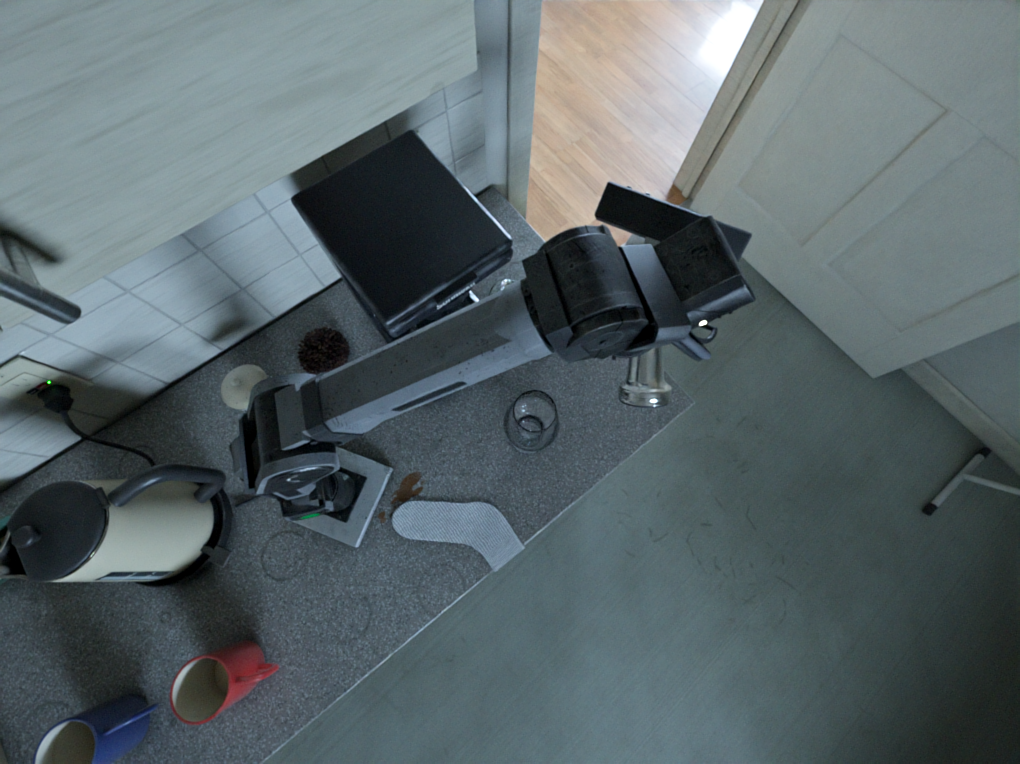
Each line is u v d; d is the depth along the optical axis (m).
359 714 1.429
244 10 0.208
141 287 0.631
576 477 0.771
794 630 1.511
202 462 0.775
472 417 0.802
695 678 1.465
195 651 0.686
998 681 1.467
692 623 1.515
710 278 0.278
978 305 1.335
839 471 1.677
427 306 0.529
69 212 0.226
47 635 0.692
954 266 1.329
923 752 1.406
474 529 0.739
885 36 1.146
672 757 1.399
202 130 0.236
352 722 1.423
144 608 0.704
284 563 0.725
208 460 0.776
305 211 0.546
